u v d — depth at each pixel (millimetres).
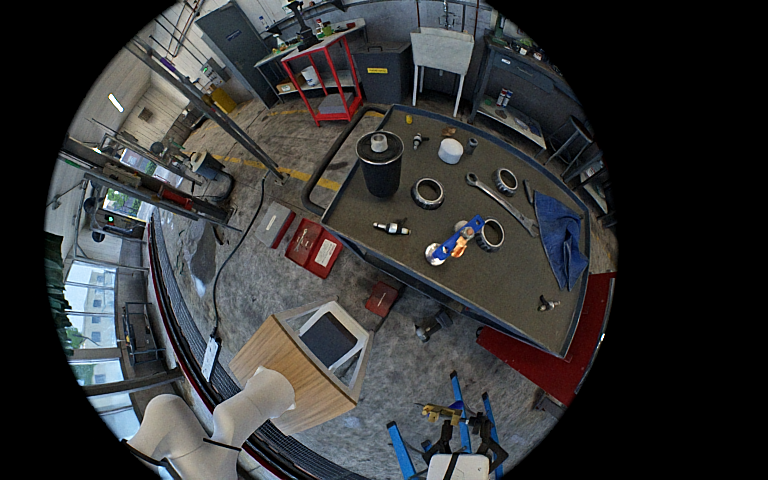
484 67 521
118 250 3256
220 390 1392
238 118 2740
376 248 305
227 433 145
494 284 207
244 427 180
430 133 310
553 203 137
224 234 1773
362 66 1001
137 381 874
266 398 286
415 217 290
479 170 253
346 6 519
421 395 762
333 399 323
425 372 810
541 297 145
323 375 354
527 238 187
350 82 1372
